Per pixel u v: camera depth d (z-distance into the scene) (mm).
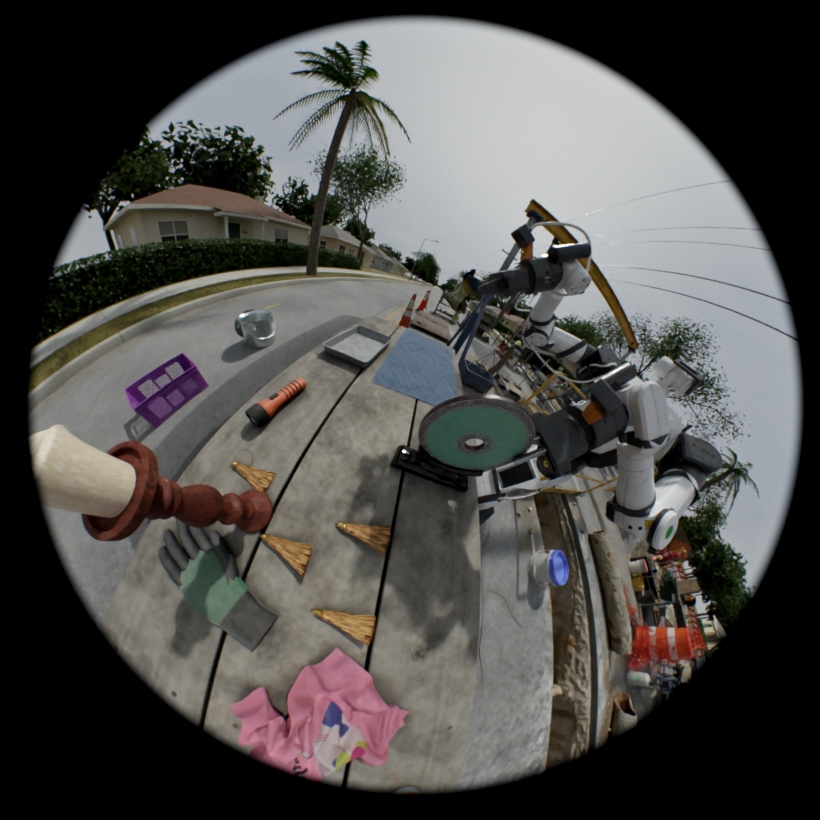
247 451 209
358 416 386
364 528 213
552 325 395
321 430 318
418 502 296
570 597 710
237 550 106
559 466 166
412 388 555
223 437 194
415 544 233
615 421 129
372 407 425
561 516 1514
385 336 701
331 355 505
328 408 363
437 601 164
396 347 734
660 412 81
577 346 362
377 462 325
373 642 92
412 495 302
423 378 631
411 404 497
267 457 225
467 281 258
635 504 99
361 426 370
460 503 326
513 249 1135
